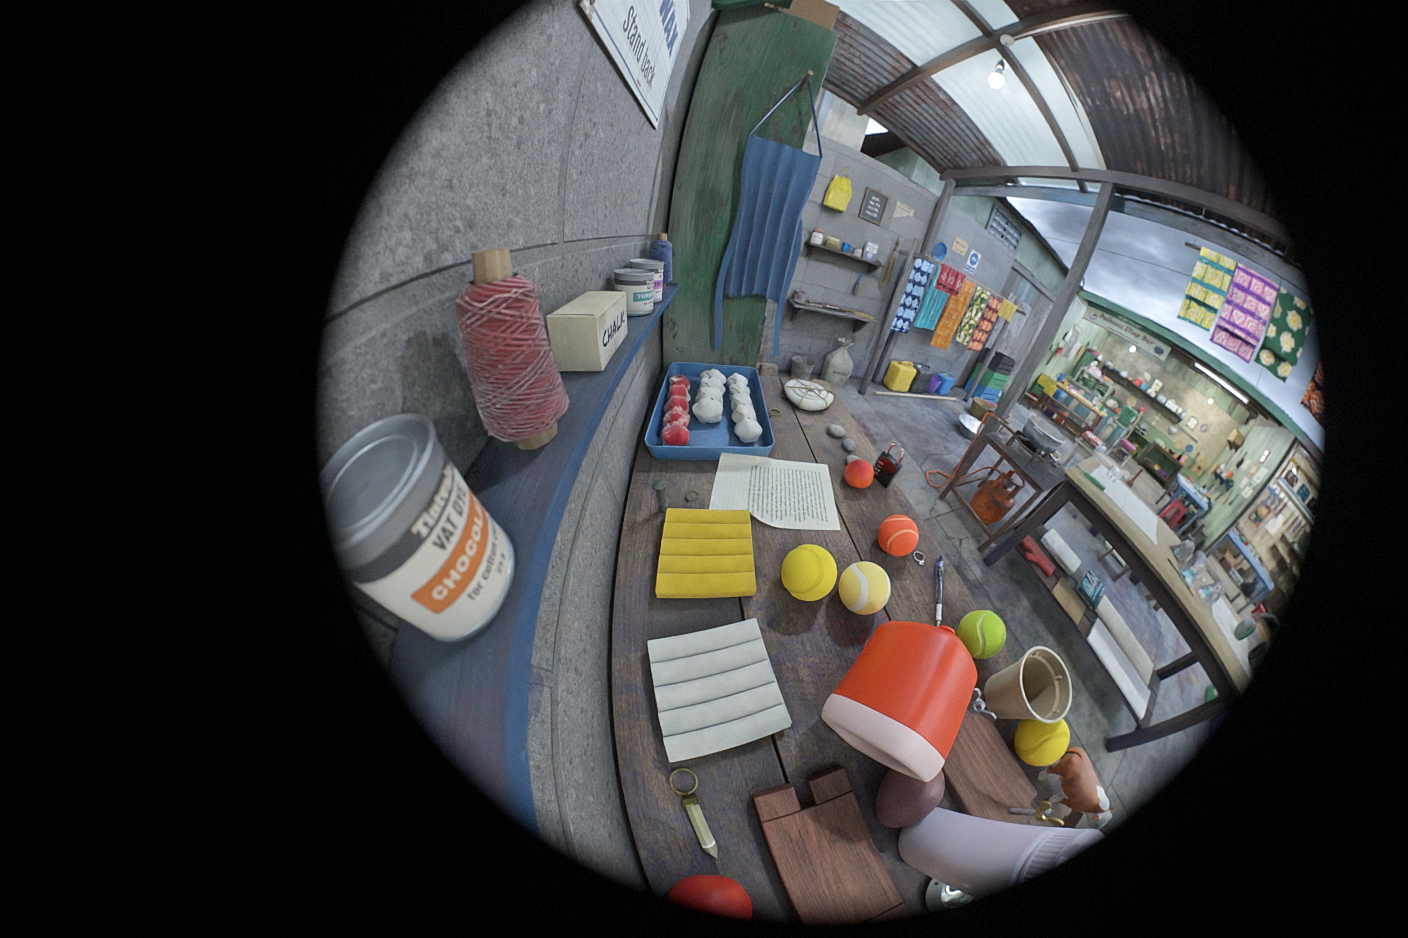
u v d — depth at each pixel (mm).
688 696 162
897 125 1563
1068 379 5238
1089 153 769
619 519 314
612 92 110
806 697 202
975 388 3832
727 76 309
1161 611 1035
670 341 635
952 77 825
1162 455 4064
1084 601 948
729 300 631
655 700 159
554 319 130
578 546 185
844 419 686
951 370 3650
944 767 136
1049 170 1104
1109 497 830
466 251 54
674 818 71
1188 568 458
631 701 149
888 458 495
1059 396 4884
